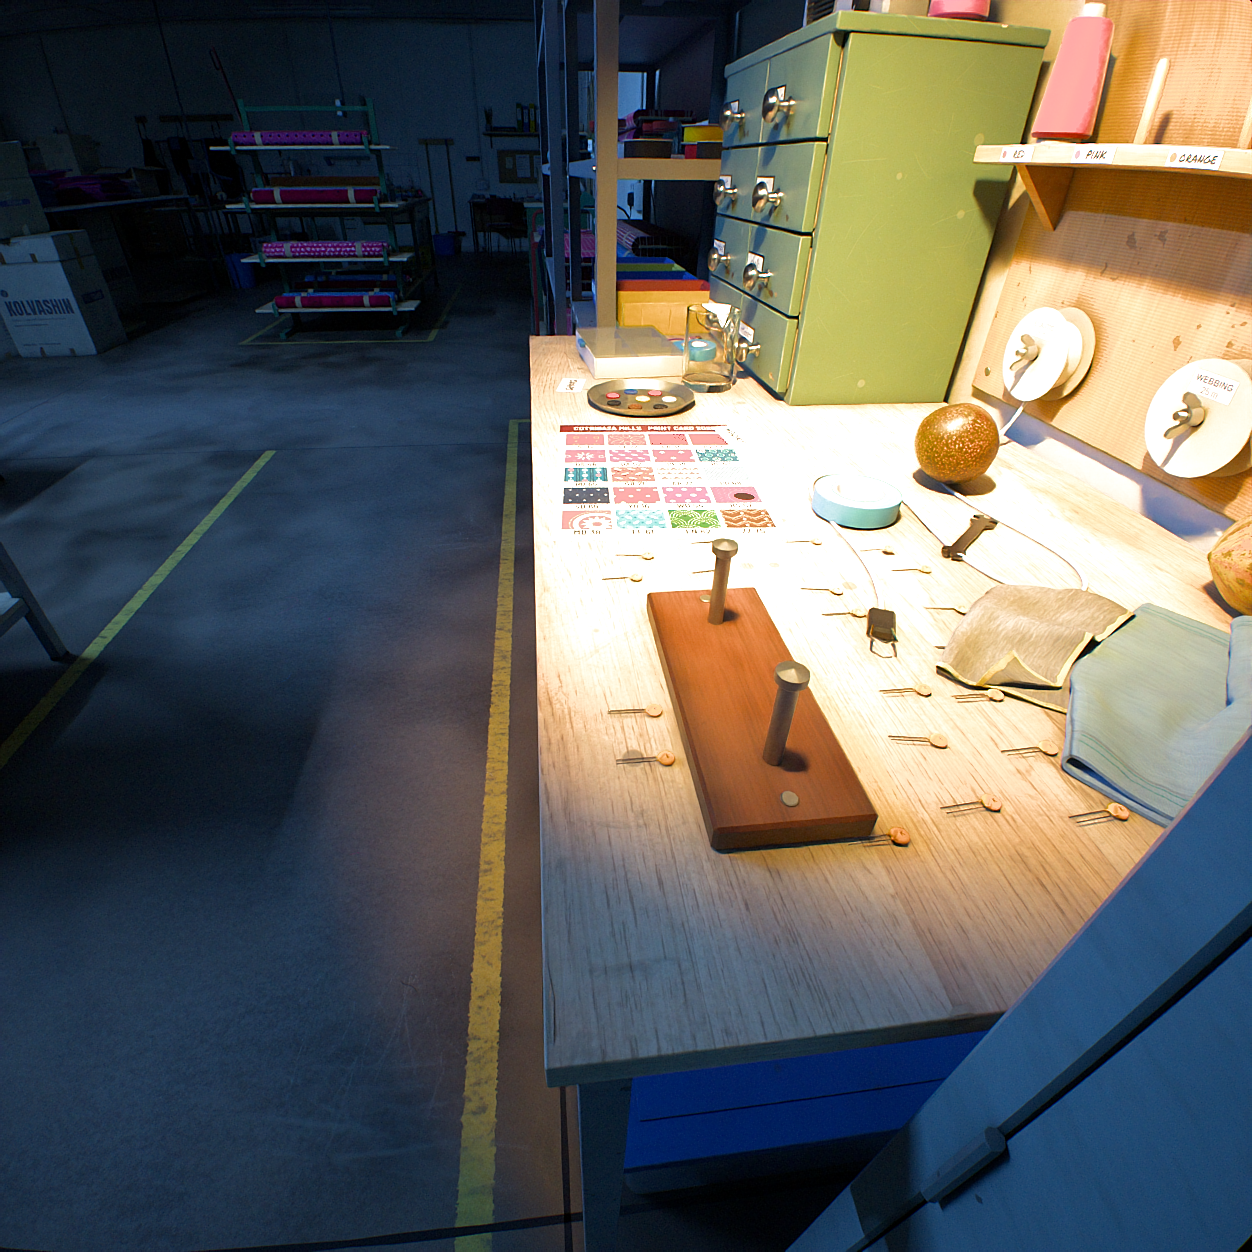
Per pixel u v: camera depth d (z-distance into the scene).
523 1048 1.011
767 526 0.560
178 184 9.710
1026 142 0.721
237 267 7.205
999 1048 0.182
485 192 10.195
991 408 0.813
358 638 1.890
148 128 9.264
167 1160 0.885
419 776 1.464
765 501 0.602
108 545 2.343
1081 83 0.562
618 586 0.478
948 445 0.576
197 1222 0.829
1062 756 0.332
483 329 5.509
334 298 5.066
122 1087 0.958
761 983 0.245
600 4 0.941
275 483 2.807
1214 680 0.385
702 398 0.874
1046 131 0.592
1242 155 0.402
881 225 0.731
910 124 0.676
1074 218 0.649
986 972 0.248
